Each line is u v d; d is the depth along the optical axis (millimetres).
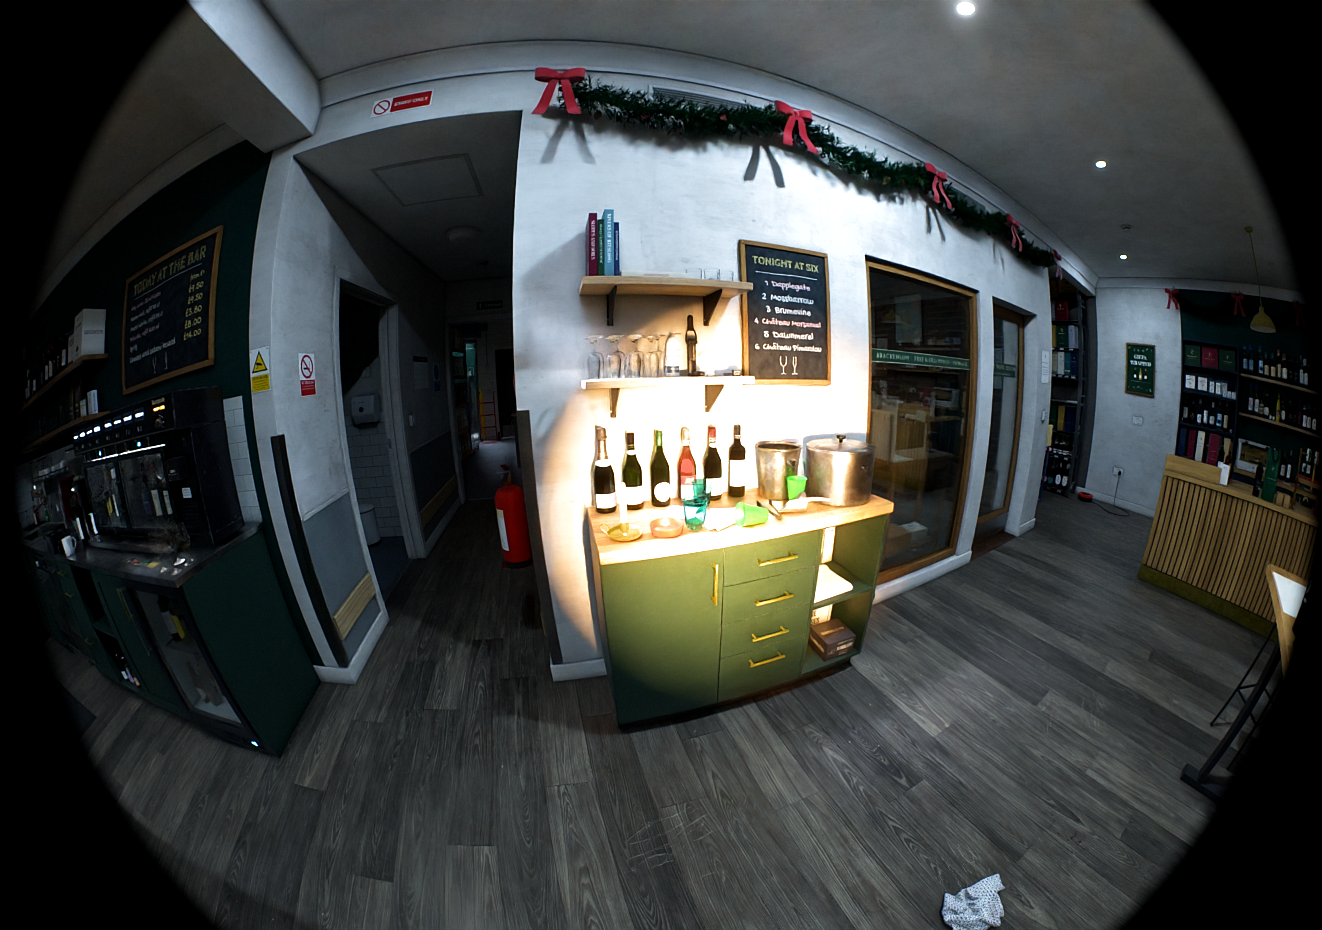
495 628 2100
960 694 1323
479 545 3249
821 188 1626
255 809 489
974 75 917
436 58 958
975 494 2386
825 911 560
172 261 726
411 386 2942
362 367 2961
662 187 1439
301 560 1270
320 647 1345
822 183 1622
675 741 1358
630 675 1315
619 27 1029
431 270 3312
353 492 1833
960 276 1991
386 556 2888
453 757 1156
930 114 1363
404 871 592
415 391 3042
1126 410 2718
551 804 1022
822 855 769
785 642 1489
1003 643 1558
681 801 1064
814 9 844
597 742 1346
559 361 1473
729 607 1369
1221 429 1257
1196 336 1487
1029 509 2789
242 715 706
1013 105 986
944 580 2339
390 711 1313
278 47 410
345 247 1628
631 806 1042
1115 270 2304
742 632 1411
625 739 1369
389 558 2859
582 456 1566
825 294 1720
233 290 952
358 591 1709
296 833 514
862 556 1659
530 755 1242
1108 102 520
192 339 890
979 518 2720
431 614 2160
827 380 1795
